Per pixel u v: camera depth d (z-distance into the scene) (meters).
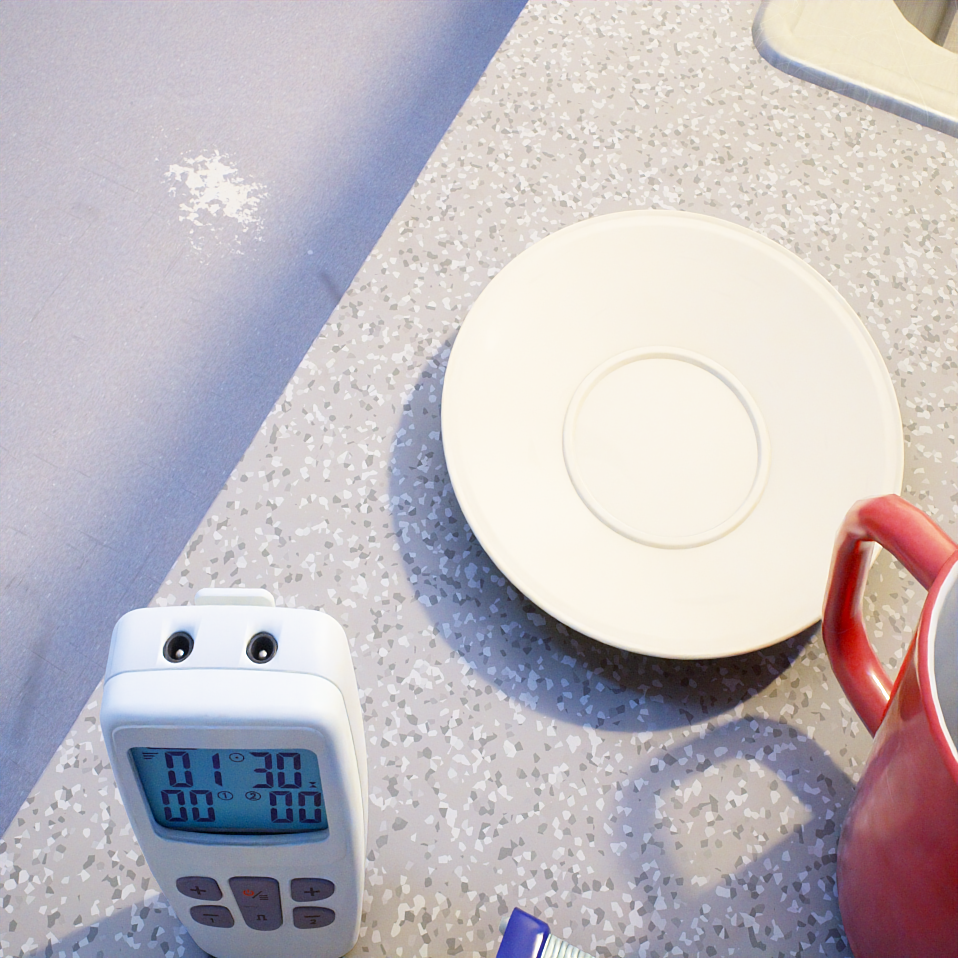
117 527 1.564
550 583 0.405
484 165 0.524
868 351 0.448
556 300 0.468
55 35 2.015
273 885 0.329
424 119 1.914
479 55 1.983
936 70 0.546
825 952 0.367
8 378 1.679
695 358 0.463
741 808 0.388
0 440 1.630
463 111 0.540
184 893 0.334
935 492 0.444
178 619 0.292
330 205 1.828
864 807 0.344
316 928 0.349
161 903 0.375
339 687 0.290
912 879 0.318
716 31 0.564
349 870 0.327
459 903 0.375
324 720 0.284
